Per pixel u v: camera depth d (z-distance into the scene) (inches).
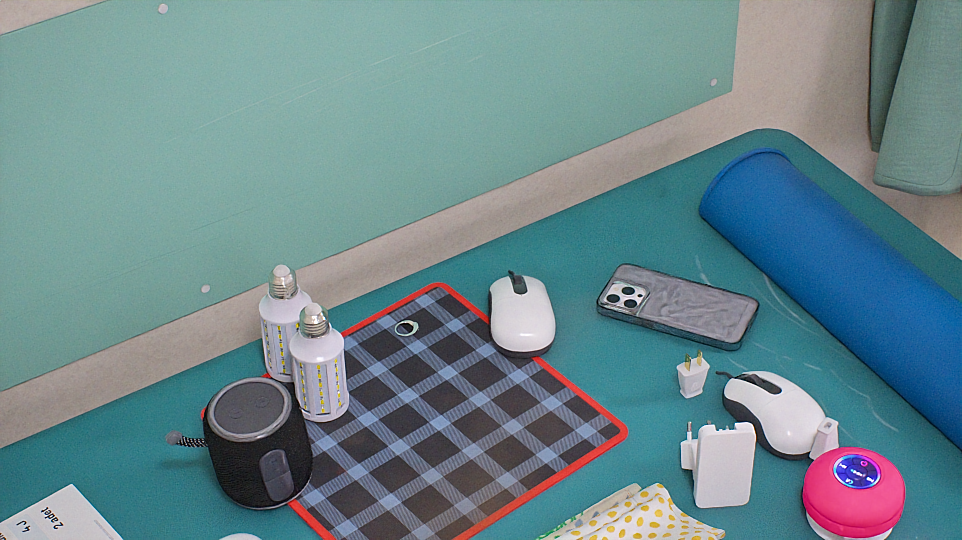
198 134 69.39
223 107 69.34
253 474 63.20
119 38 65.11
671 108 83.48
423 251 79.84
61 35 63.74
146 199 69.72
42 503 65.47
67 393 73.06
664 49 81.06
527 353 70.29
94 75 65.38
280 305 67.69
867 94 91.20
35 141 65.54
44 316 70.12
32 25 62.93
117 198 68.94
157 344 74.26
